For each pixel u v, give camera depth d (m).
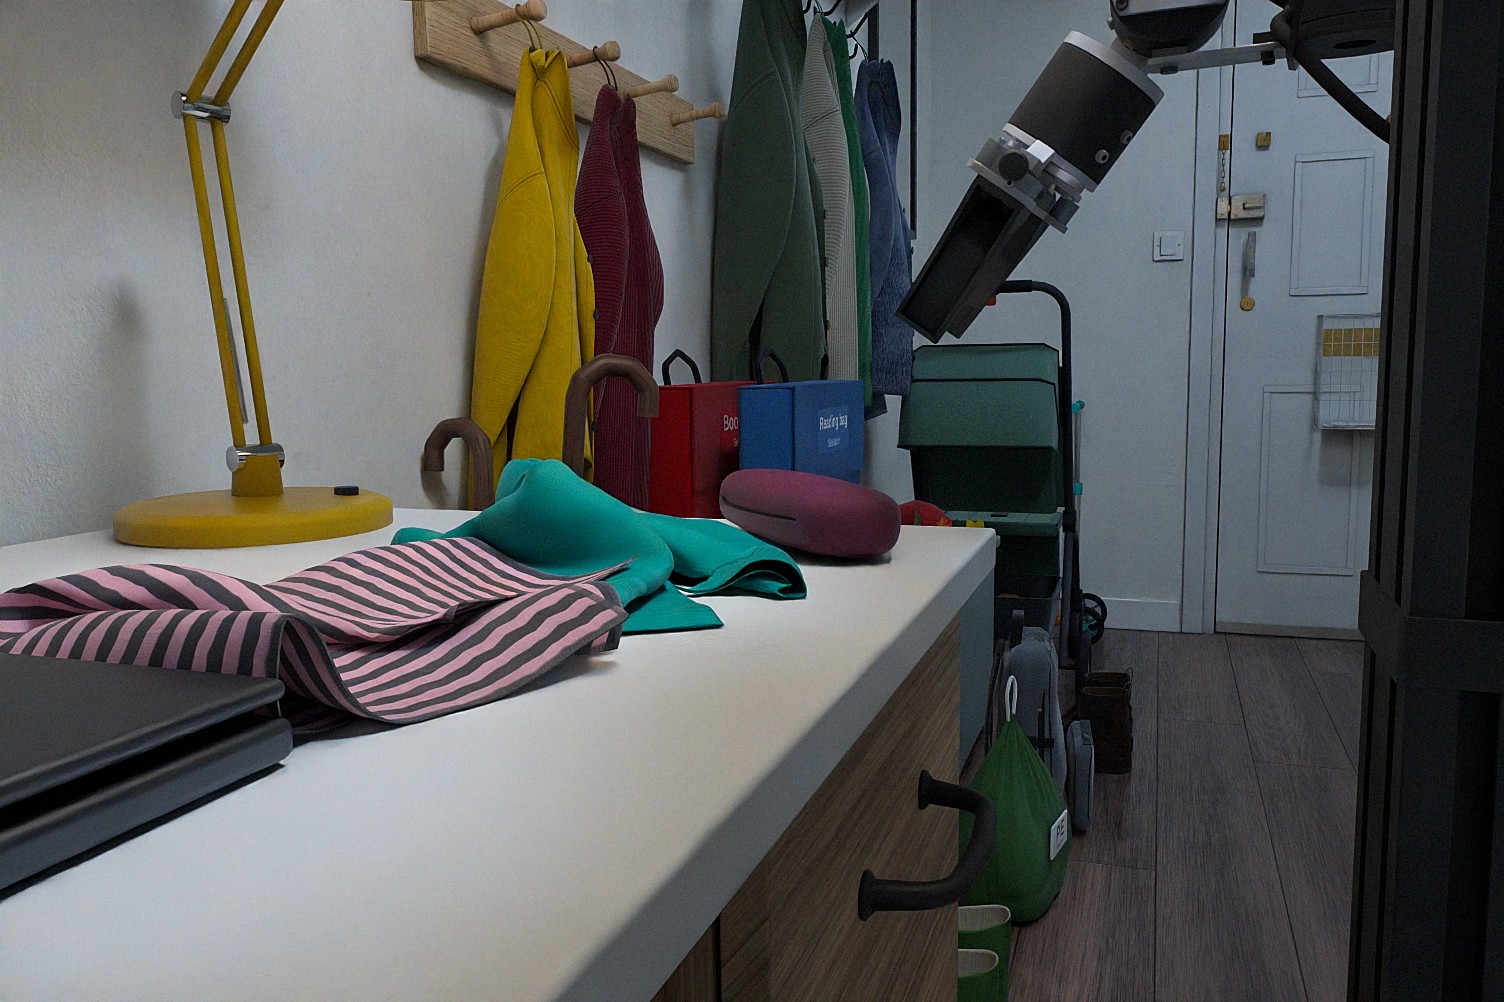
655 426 1.494
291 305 1.000
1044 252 3.599
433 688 0.370
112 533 0.754
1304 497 3.438
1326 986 1.574
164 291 0.872
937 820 0.664
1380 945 0.294
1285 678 3.064
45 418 0.782
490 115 1.285
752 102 1.830
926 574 0.568
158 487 0.872
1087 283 3.568
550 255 1.178
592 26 1.507
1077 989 1.575
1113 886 1.879
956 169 3.658
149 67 0.854
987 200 0.562
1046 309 3.618
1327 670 3.135
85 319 0.809
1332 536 3.426
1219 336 3.462
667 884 0.241
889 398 3.215
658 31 1.701
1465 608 0.270
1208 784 2.318
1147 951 1.673
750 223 1.827
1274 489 3.463
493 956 0.208
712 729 0.334
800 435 1.453
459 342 1.240
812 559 0.616
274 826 0.268
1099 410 3.601
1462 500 0.260
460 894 0.232
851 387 1.687
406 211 1.148
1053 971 1.622
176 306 0.883
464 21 1.202
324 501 0.745
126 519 0.702
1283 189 3.360
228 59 0.926
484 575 0.511
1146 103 0.557
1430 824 0.270
